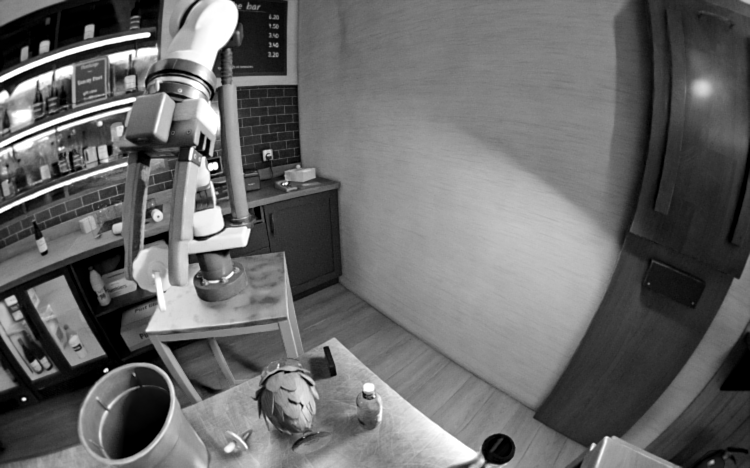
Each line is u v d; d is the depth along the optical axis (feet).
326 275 7.174
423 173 4.464
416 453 1.093
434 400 4.283
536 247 3.299
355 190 6.021
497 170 3.451
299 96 6.777
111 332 3.942
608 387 2.544
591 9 1.701
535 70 2.572
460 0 2.855
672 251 1.762
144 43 3.672
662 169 1.587
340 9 4.621
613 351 2.478
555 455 2.886
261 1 5.010
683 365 1.642
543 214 3.109
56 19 1.722
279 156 7.134
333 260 7.198
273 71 6.096
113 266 4.741
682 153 1.383
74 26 2.195
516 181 3.282
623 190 2.218
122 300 3.958
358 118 5.272
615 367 2.458
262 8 5.124
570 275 2.987
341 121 5.712
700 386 1.446
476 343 4.534
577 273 2.903
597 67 1.985
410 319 5.799
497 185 3.518
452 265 4.535
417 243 5.031
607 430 2.526
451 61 3.386
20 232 2.670
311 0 5.207
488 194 3.667
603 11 1.605
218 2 0.532
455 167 3.959
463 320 4.648
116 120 3.941
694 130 1.202
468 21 2.929
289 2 5.492
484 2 2.630
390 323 6.245
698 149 1.222
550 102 2.590
